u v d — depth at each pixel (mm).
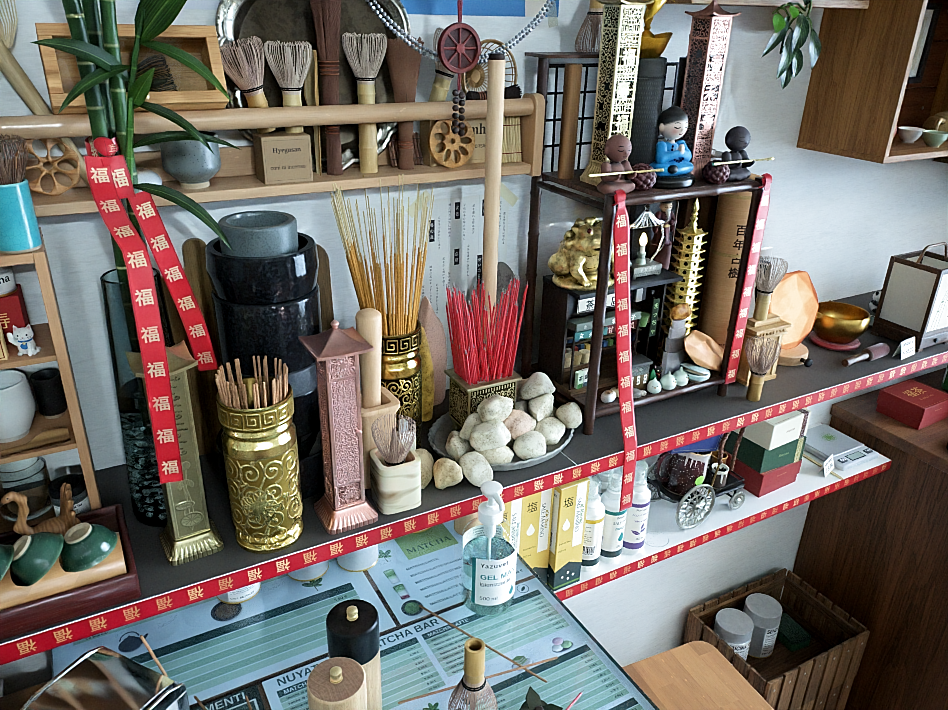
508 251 1261
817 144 1464
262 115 908
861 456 1759
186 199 807
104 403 1029
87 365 999
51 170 857
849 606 2013
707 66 1083
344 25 990
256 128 921
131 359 814
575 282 1156
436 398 1245
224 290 893
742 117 1407
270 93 973
